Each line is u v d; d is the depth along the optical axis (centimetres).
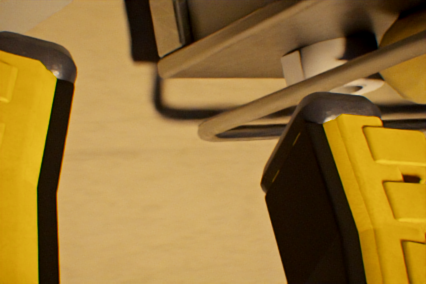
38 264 12.3
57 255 12.5
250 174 66.1
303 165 15.5
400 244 14.2
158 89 63.2
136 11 63.5
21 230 12.4
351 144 15.3
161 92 63.3
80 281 56.8
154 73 63.3
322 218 14.8
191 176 63.2
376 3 51.1
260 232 65.5
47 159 13.4
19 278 11.9
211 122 56.5
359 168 15.0
